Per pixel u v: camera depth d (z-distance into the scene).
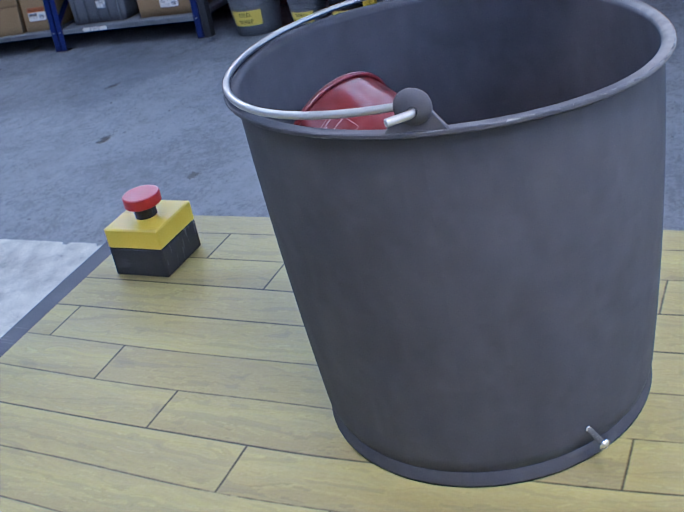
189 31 4.884
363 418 0.661
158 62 4.461
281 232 0.624
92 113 3.954
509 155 0.514
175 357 0.856
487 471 0.640
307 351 0.830
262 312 0.899
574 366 0.599
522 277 0.554
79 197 3.158
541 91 0.759
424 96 0.491
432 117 0.497
